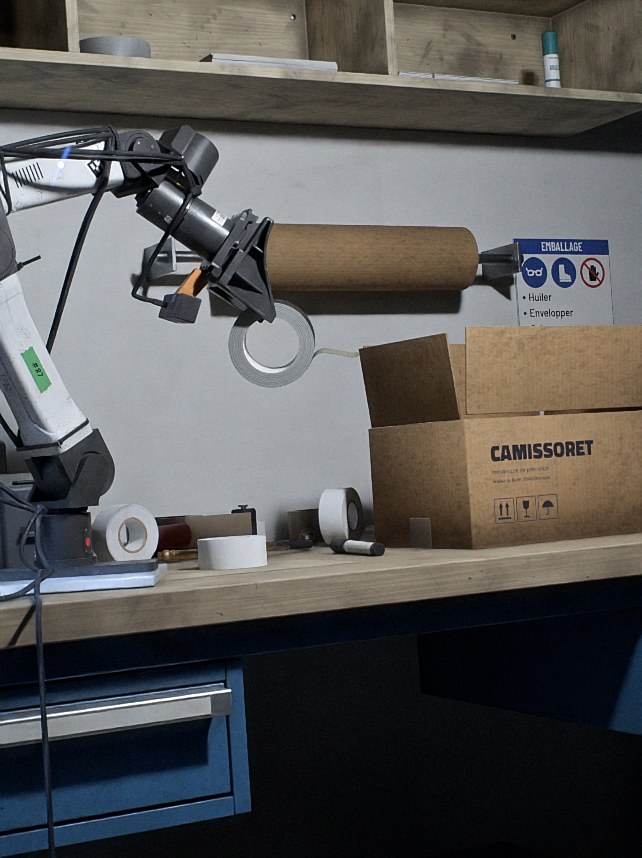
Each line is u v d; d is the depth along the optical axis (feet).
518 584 5.649
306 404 8.083
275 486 7.974
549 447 6.346
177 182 5.939
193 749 5.136
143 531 6.464
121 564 5.410
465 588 5.540
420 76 7.587
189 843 7.654
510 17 8.785
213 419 7.828
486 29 8.702
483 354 6.166
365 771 8.140
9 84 6.943
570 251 8.933
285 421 8.020
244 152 7.985
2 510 6.134
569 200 8.959
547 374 6.342
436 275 8.018
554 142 8.929
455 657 7.331
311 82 7.260
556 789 8.711
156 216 5.890
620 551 5.877
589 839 8.802
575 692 6.504
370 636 5.478
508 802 8.554
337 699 8.083
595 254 9.017
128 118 7.691
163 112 7.668
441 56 8.550
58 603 4.829
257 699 7.867
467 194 8.626
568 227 8.946
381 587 5.377
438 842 8.329
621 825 8.913
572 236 8.956
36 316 7.417
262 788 7.855
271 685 7.907
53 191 5.485
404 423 6.497
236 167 7.959
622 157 9.160
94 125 7.605
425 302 8.460
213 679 5.182
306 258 7.620
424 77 7.604
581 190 9.004
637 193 9.200
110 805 4.991
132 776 5.031
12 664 4.866
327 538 7.022
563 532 6.360
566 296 8.903
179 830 7.632
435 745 8.351
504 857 7.692
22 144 5.303
